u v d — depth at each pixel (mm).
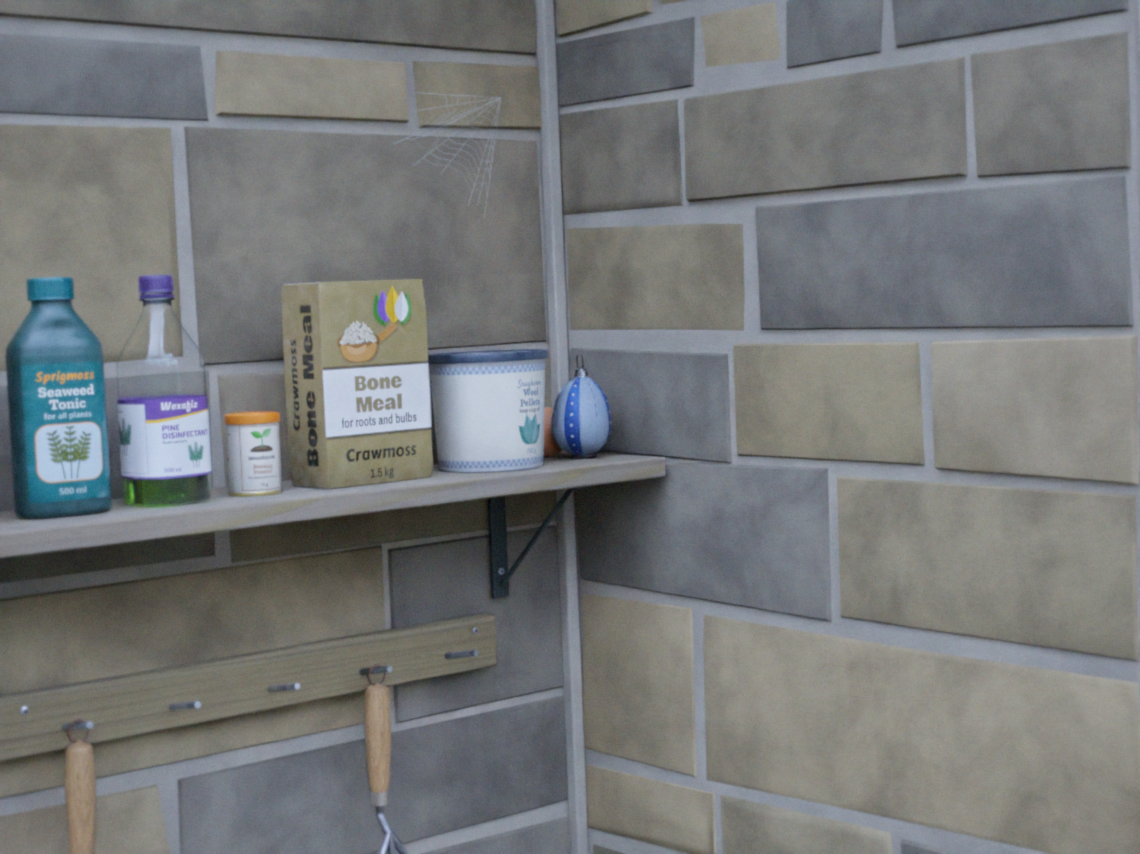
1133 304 1665
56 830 1885
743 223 2024
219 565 1996
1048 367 1726
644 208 2142
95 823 1910
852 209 1896
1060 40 1703
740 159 2006
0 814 1854
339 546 2081
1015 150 1740
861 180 1884
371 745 2045
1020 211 1740
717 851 2130
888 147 1850
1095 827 1736
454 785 2184
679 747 2157
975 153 1784
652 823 2203
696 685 2136
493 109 2190
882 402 1883
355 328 1918
